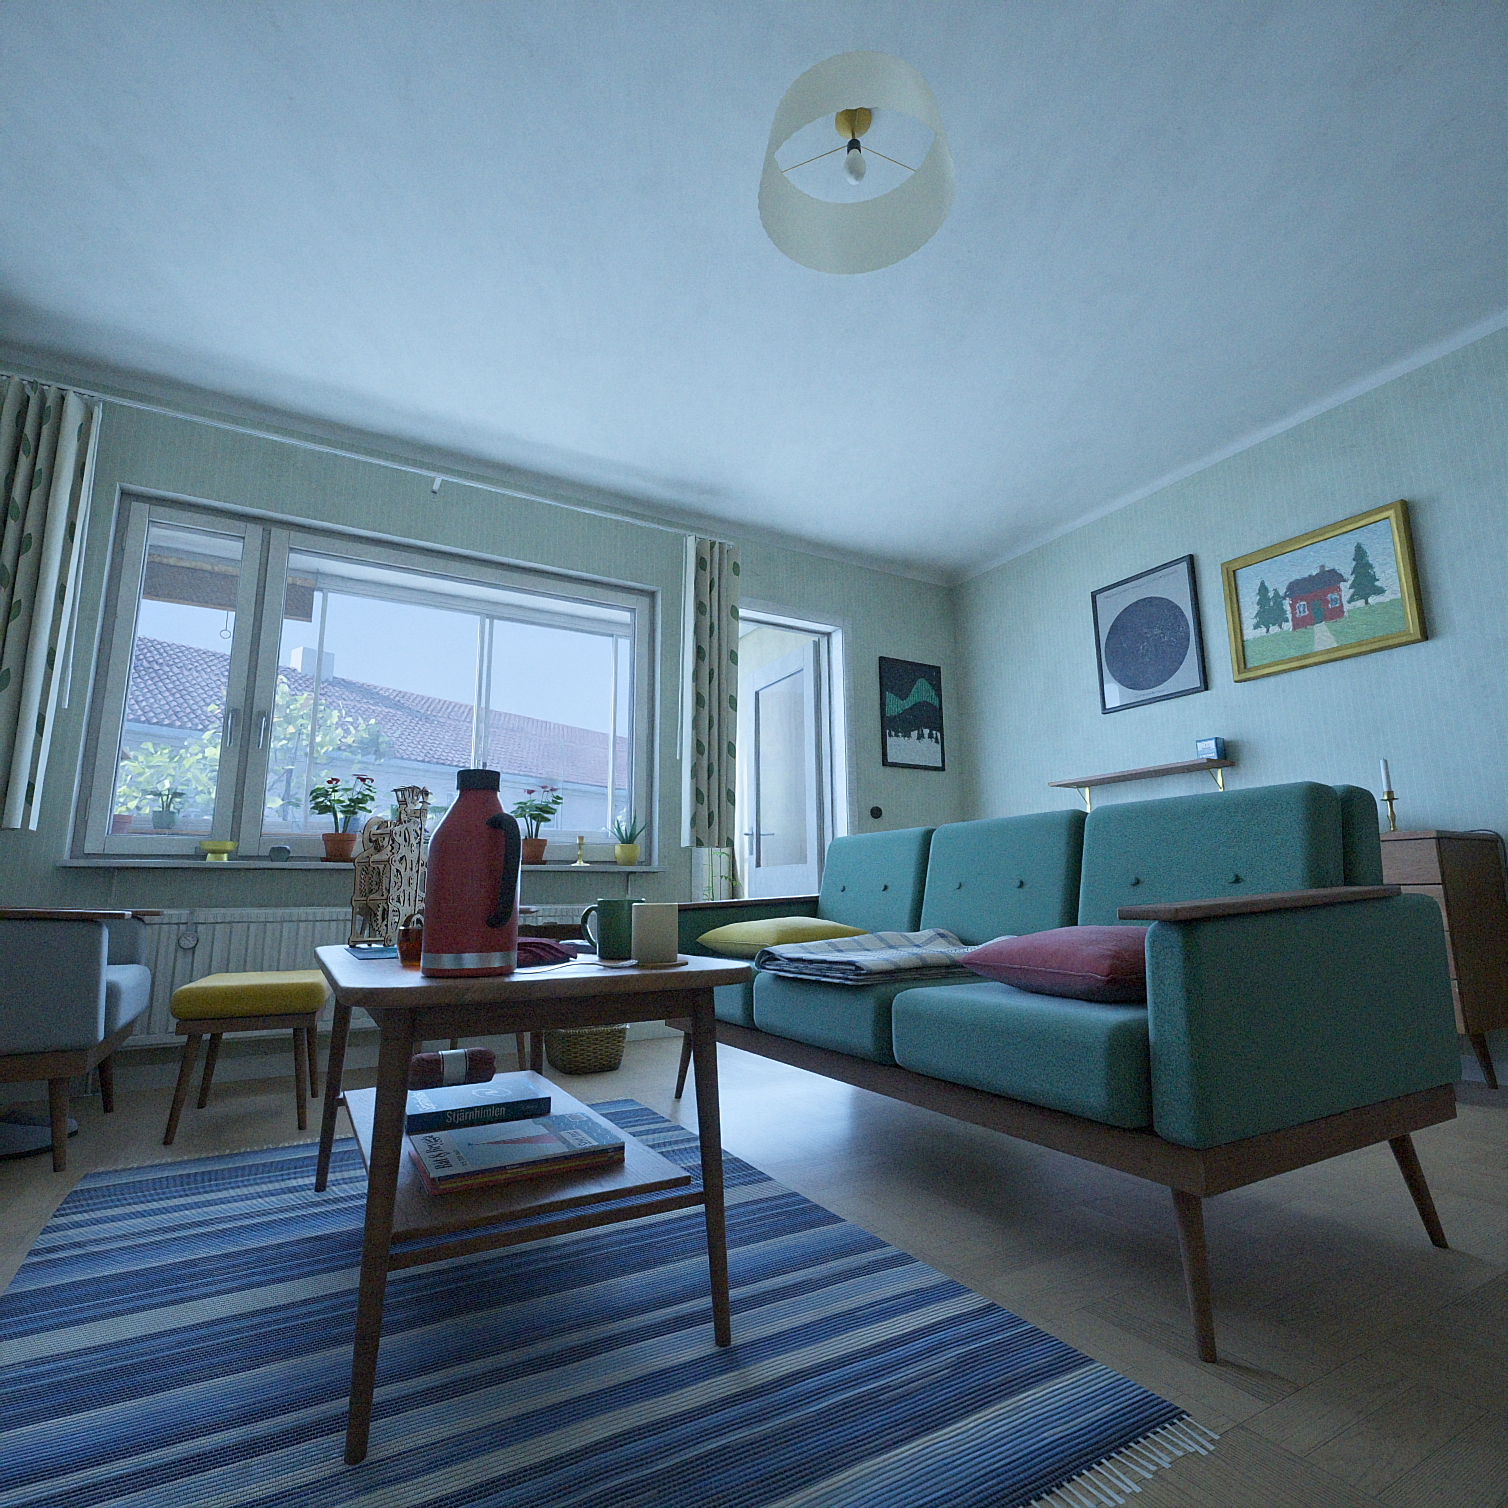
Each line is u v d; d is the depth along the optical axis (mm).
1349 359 2946
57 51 1839
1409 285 2589
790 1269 1325
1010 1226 1500
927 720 4663
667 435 3385
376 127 2027
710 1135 1149
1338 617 3057
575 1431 926
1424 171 2180
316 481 3243
